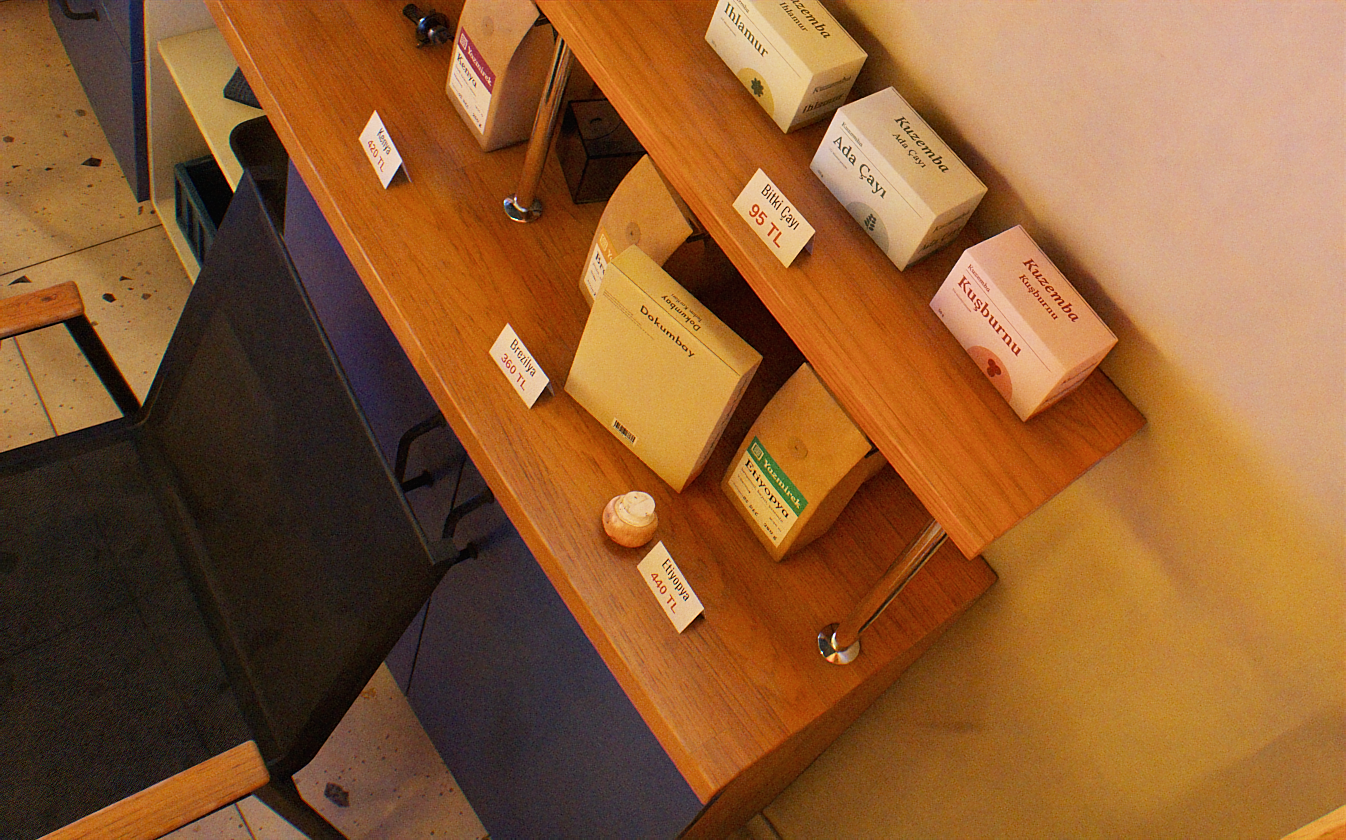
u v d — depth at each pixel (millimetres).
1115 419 1040
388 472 1109
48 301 1256
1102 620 1155
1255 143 918
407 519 1094
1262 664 1037
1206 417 1012
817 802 1624
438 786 1649
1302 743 1029
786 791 1675
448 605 1370
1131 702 1158
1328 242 898
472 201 1288
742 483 1146
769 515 1130
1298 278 922
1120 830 1219
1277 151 908
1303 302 924
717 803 1088
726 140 1081
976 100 1093
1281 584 1003
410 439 1191
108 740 1182
